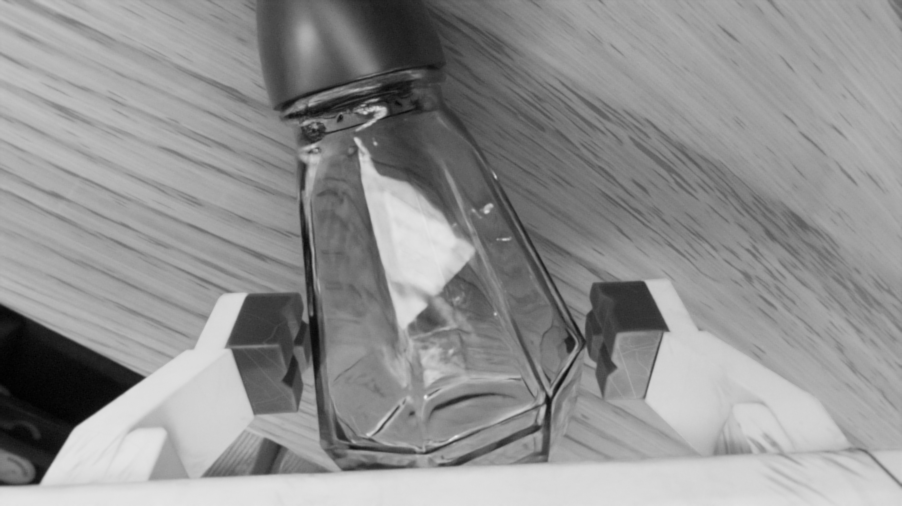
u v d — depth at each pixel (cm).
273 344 9.7
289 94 9.5
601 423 16.9
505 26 12.0
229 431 10.1
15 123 13.2
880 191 13.5
